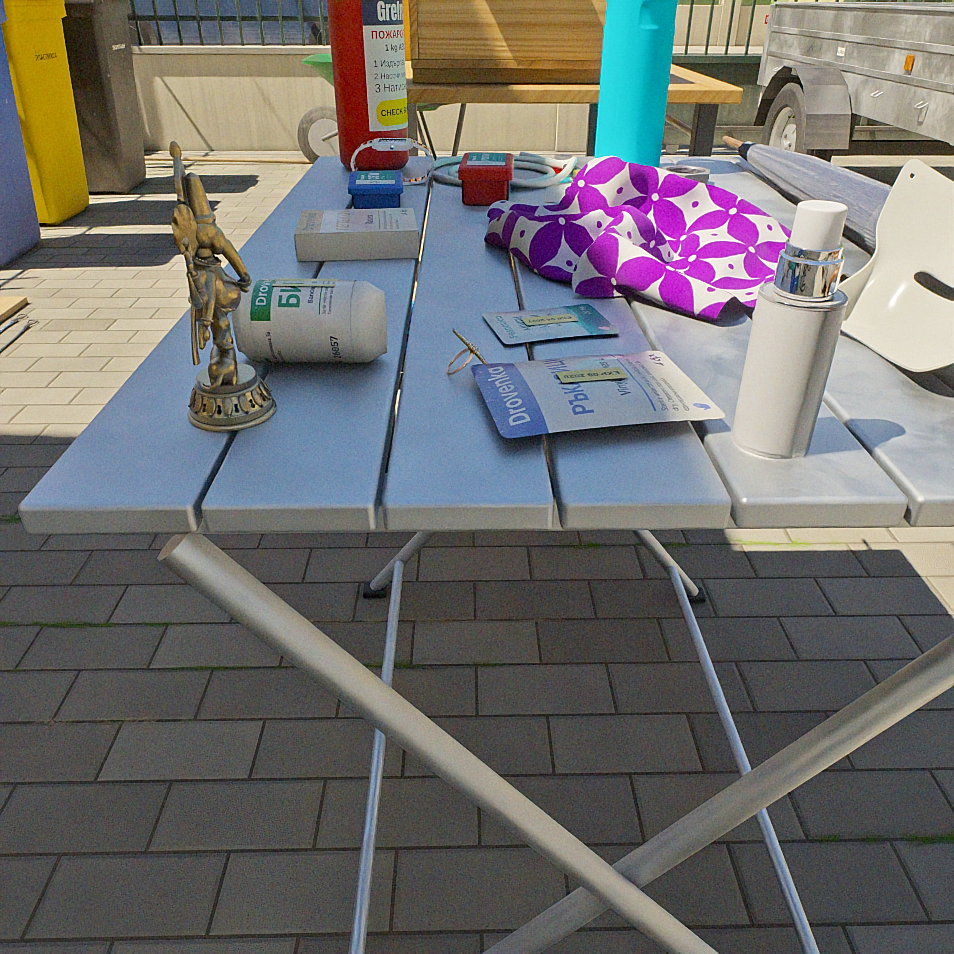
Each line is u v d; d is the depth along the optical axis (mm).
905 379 429
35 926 863
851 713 471
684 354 458
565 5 1128
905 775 1035
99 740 1077
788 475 343
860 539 1482
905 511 339
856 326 483
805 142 3286
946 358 426
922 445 367
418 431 376
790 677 1182
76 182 3527
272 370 436
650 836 958
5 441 1787
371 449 361
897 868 925
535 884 906
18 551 1438
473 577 1380
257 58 4761
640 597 1337
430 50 1154
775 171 815
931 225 503
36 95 3158
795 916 800
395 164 914
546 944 580
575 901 566
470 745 1073
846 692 1157
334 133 4337
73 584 1359
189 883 905
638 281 520
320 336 419
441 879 911
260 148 5027
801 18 3799
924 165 508
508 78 1202
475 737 1084
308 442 366
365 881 829
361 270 592
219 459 360
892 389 418
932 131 2745
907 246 500
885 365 445
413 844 948
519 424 362
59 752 1060
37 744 1071
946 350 439
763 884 907
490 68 1168
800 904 811
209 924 865
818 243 312
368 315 421
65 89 3380
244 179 4275
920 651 1230
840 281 548
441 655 1218
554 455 359
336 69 868
